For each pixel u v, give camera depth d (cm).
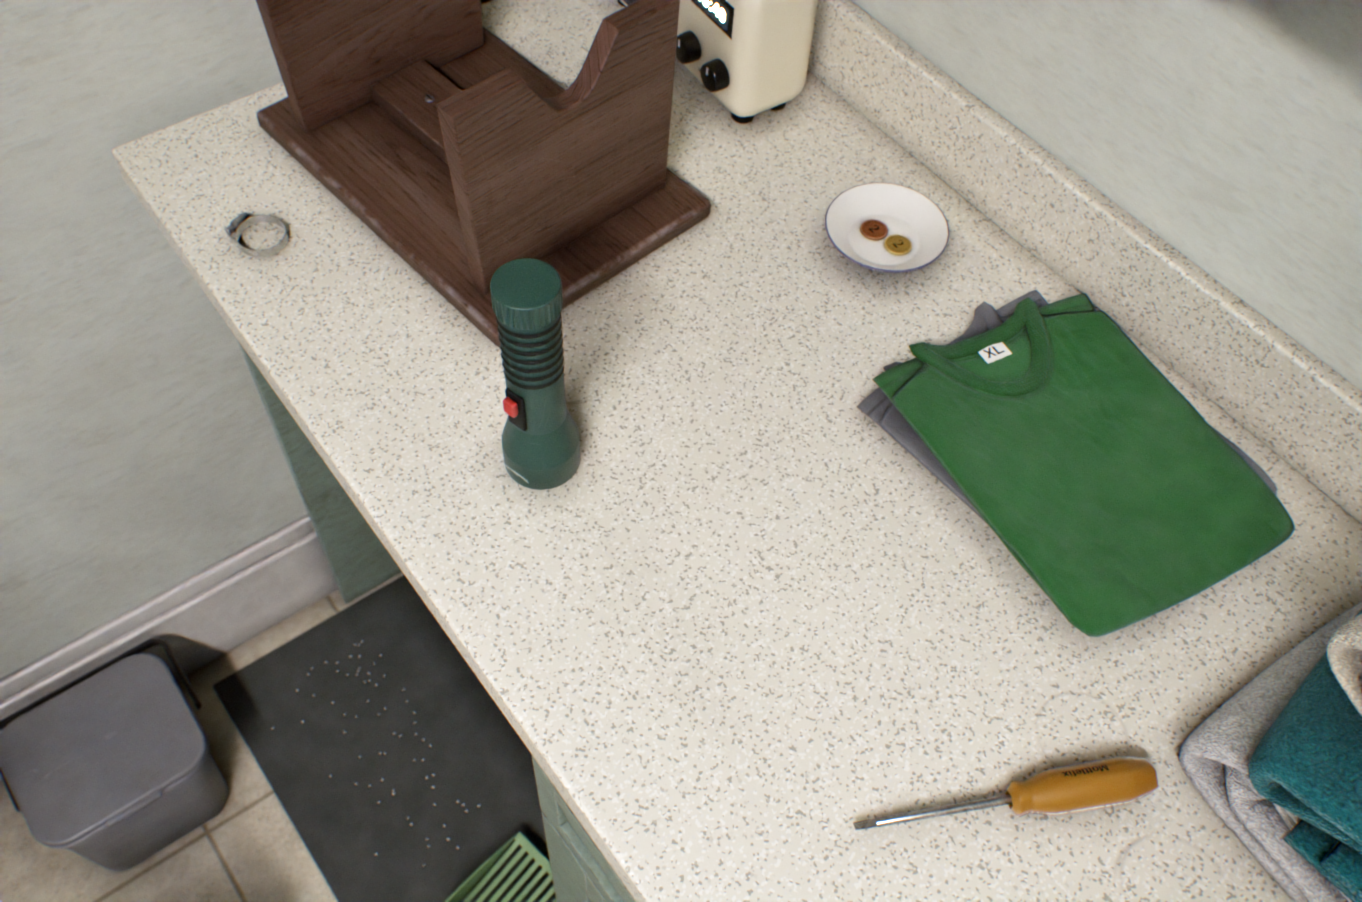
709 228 108.2
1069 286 106.1
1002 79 103.3
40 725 152.3
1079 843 78.1
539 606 86.1
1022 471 90.6
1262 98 84.4
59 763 149.7
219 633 175.9
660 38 94.3
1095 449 92.4
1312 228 86.2
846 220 107.8
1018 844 77.9
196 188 108.3
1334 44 78.4
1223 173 90.0
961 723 82.4
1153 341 101.2
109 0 104.0
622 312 102.1
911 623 86.6
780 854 76.9
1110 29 91.9
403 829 166.5
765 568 88.7
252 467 157.8
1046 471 90.9
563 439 88.6
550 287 76.8
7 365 123.4
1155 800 79.9
